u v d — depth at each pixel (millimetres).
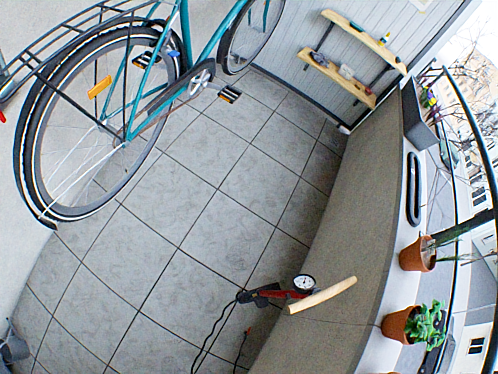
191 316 984
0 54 201
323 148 1716
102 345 746
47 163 662
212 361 909
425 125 797
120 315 860
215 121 1500
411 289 588
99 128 589
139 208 1117
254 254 1222
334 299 786
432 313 393
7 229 491
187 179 1273
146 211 1124
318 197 1510
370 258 741
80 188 1004
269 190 1412
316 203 1485
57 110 588
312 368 595
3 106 290
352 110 1673
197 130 1424
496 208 380
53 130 618
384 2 884
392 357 468
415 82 1097
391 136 1085
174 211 1177
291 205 1419
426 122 864
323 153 1693
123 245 1011
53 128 613
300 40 1414
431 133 809
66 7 327
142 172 1199
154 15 750
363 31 1030
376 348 470
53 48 397
